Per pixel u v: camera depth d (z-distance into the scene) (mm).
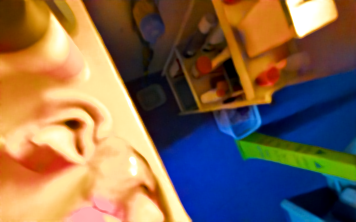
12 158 140
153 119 1081
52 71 121
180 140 1156
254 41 337
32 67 107
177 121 1152
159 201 61
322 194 1859
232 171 1338
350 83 2229
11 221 153
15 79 157
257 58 386
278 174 1566
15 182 155
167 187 69
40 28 88
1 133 152
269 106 1548
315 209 1793
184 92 1039
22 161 146
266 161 1505
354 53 596
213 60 674
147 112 1066
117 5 353
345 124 2133
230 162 1333
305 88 1796
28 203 158
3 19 80
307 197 1741
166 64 879
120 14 384
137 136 203
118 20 402
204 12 556
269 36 301
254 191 1430
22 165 145
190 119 1195
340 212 1408
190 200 1172
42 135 126
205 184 1228
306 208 1727
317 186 1824
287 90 1667
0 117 152
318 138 1866
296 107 1718
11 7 81
